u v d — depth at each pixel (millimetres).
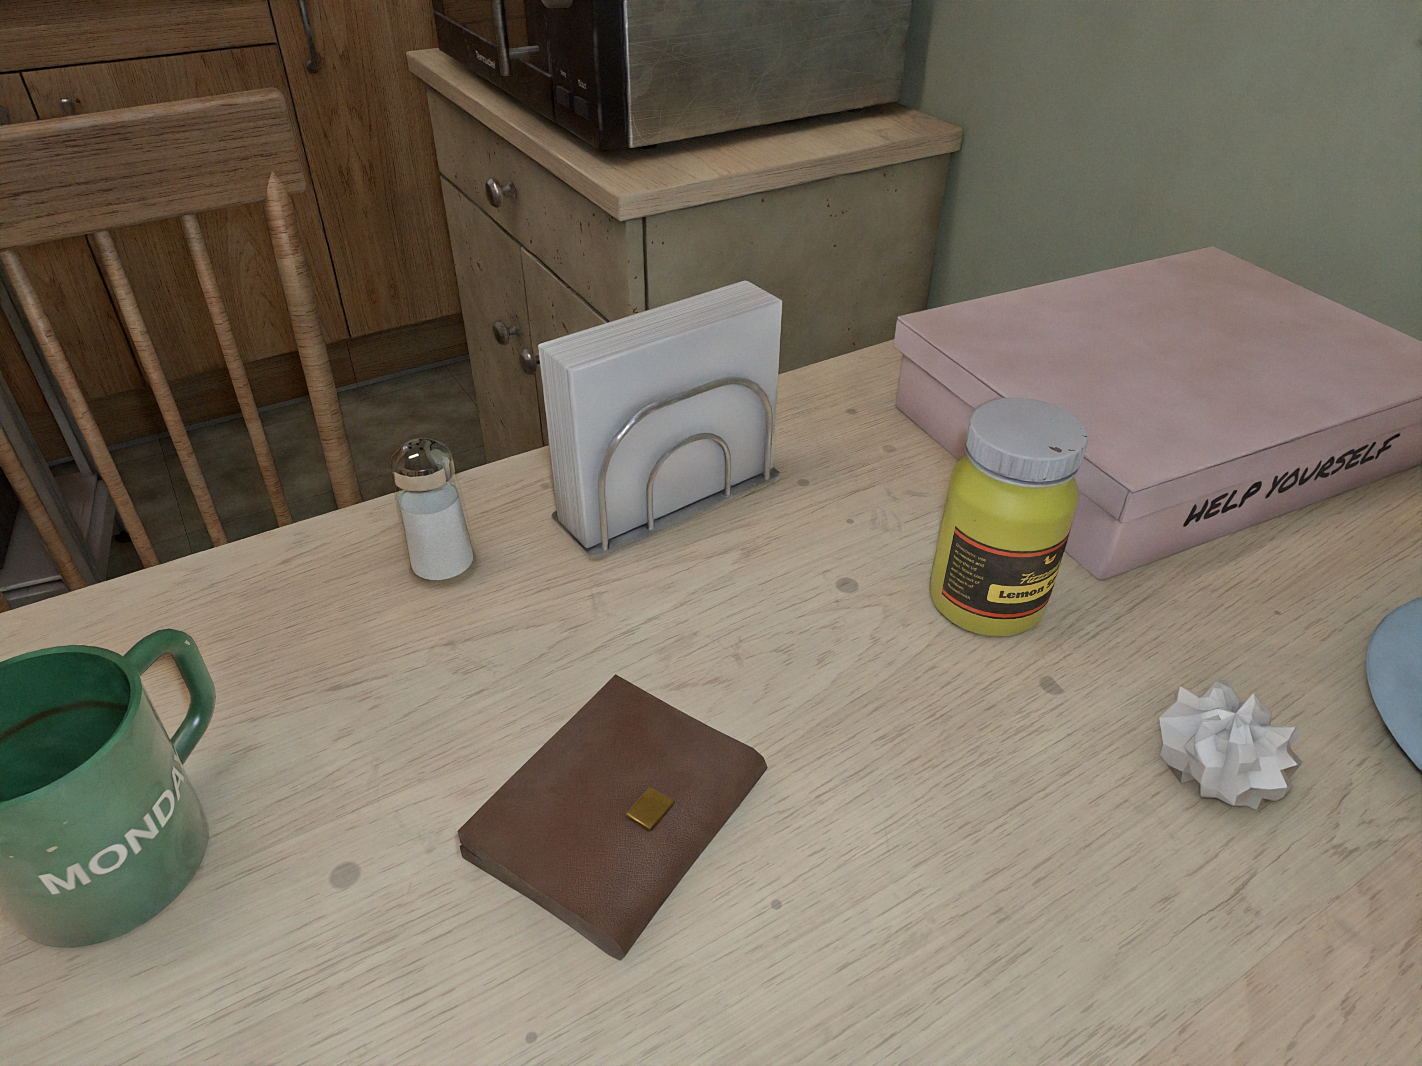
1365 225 772
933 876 426
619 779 440
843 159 1027
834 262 1118
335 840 437
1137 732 490
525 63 1060
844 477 661
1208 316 695
